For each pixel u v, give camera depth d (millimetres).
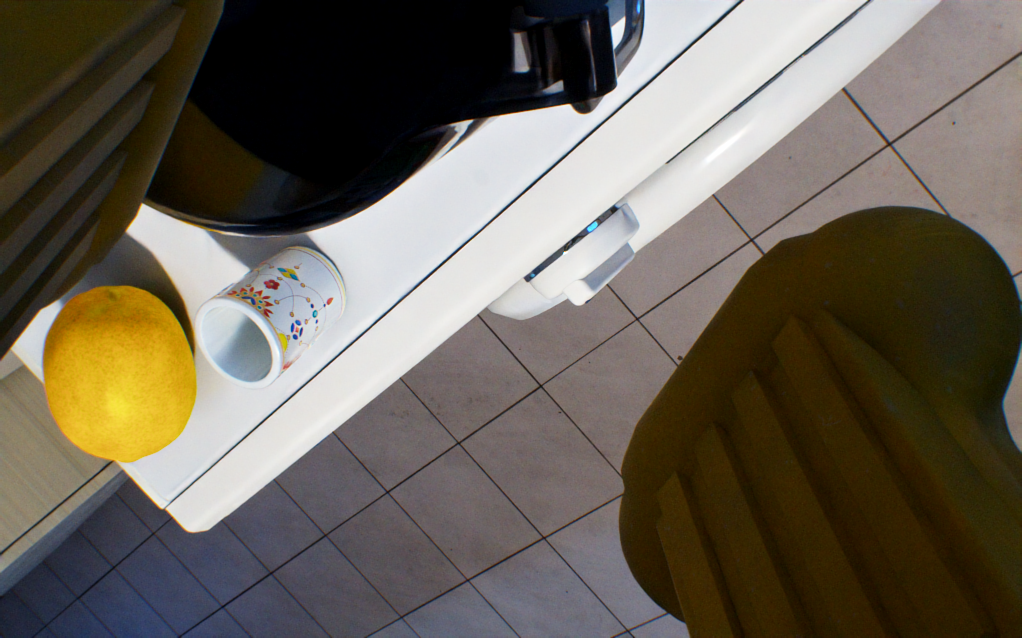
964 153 1202
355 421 1819
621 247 543
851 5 368
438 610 1955
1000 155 1186
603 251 504
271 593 2151
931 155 1218
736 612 71
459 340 1639
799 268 78
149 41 59
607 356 1536
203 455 621
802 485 69
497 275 475
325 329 506
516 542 1789
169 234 549
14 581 1958
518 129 435
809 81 542
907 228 76
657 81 402
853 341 73
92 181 64
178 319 576
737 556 72
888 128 1224
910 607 58
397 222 483
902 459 63
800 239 81
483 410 1684
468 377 1666
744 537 73
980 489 62
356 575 2010
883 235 76
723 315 83
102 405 523
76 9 52
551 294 521
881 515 62
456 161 455
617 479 1633
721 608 72
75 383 522
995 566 55
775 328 78
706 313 1435
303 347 489
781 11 371
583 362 1559
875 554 62
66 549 2406
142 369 525
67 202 61
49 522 1383
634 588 1723
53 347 528
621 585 1732
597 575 1745
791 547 69
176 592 2297
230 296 469
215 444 612
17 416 1422
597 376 1560
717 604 72
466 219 466
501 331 1596
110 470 1468
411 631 2017
